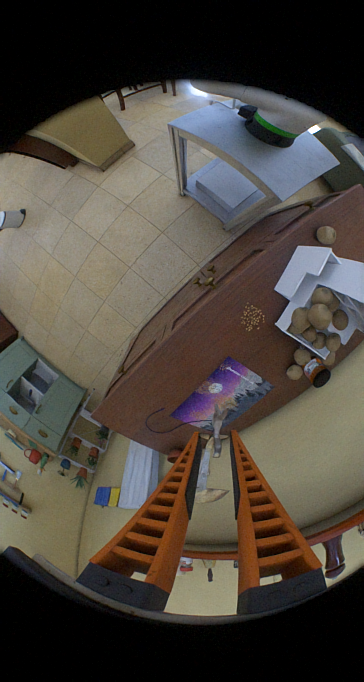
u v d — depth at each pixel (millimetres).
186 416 568
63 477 1094
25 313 1168
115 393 510
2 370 918
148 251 1012
